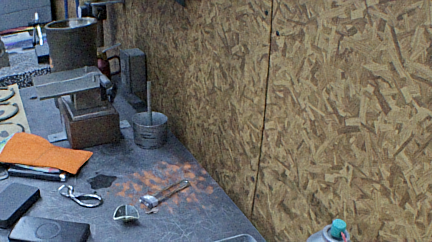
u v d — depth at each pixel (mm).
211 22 717
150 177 896
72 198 839
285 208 655
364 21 380
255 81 642
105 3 1140
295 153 592
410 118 362
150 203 804
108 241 744
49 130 1096
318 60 480
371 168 443
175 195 843
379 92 395
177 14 843
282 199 658
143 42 1096
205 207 809
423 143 354
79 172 923
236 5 619
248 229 755
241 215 787
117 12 1250
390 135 398
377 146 424
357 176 472
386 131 403
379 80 389
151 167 927
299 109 553
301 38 497
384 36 361
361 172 463
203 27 752
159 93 1082
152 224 776
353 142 463
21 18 2408
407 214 399
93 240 747
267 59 590
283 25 524
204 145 899
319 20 450
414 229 392
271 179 676
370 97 412
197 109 885
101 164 945
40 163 906
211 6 697
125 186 874
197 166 925
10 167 927
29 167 914
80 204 823
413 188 382
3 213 782
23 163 915
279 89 586
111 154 978
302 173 588
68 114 989
